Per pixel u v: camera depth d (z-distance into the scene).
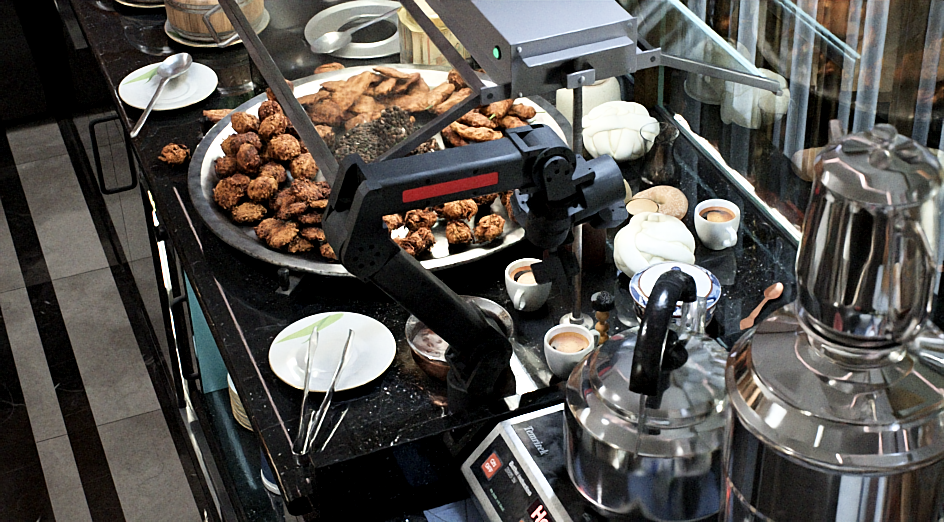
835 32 2.564
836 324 1.379
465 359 2.052
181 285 3.090
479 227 2.360
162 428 3.571
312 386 2.166
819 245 1.357
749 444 1.451
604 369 1.852
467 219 2.377
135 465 3.475
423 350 2.211
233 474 2.809
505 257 2.425
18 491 3.421
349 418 2.135
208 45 2.987
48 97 4.825
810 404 1.402
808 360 1.432
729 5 2.852
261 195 2.451
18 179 4.450
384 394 2.173
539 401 2.077
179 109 2.829
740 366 1.476
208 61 2.971
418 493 2.078
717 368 1.841
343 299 2.353
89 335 3.858
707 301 2.182
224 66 2.953
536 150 1.922
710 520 1.860
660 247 2.300
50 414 3.624
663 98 2.769
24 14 4.478
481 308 2.087
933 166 1.326
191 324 2.907
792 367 1.434
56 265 4.103
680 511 1.833
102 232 4.219
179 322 2.953
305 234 2.372
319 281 2.392
